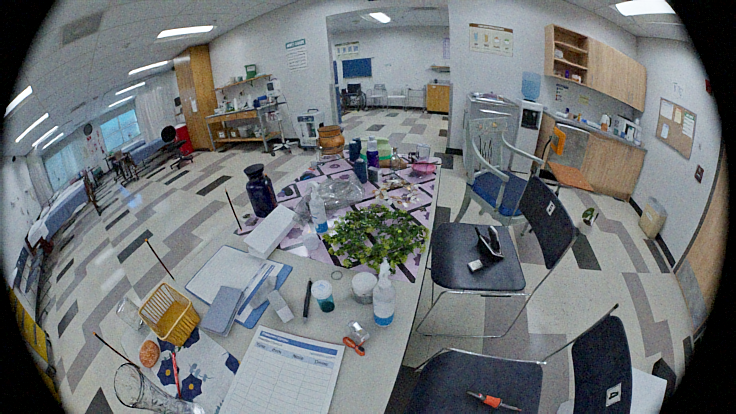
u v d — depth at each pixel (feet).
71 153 11.554
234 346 1.315
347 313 1.614
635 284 2.690
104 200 9.975
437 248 3.527
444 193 7.588
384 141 4.023
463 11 6.812
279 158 11.680
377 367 1.225
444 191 7.702
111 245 5.610
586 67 5.020
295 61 10.858
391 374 1.173
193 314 1.485
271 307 1.659
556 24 4.674
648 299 2.045
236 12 7.996
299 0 8.648
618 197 6.140
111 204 9.149
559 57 5.690
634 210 5.200
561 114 6.341
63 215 4.801
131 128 21.505
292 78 11.517
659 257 2.738
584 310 2.961
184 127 14.597
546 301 3.523
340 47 20.557
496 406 1.288
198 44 11.158
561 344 2.585
